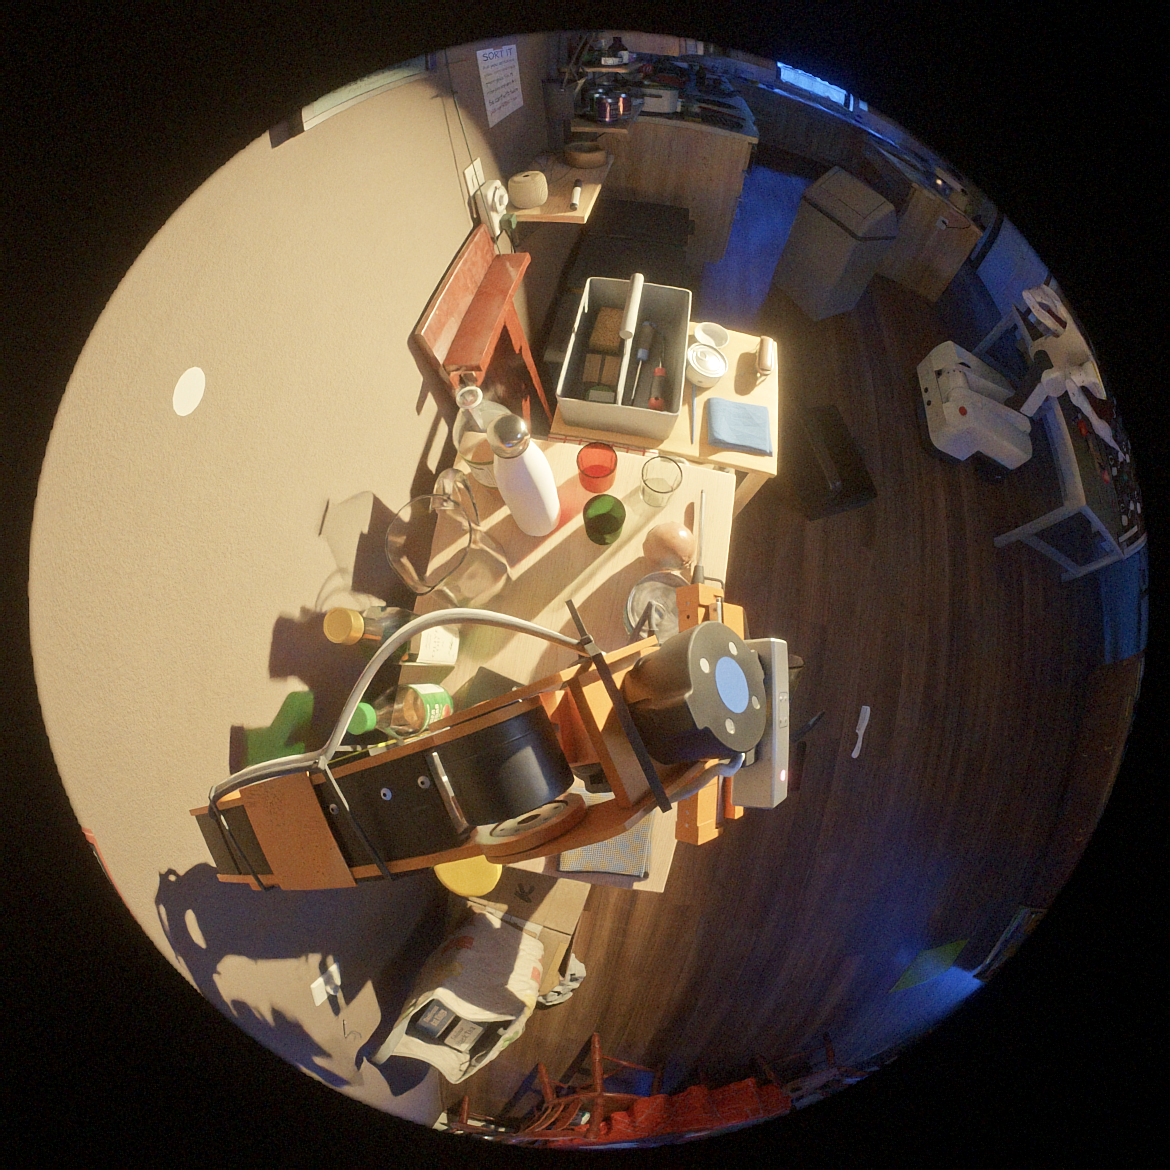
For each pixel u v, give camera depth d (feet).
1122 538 2.394
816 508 4.540
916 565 5.016
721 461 2.513
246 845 0.632
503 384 2.883
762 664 0.699
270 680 1.351
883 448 5.344
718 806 0.946
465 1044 2.009
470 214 1.879
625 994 4.070
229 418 0.938
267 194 0.596
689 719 0.529
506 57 0.912
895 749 4.582
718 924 4.256
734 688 0.613
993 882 3.912
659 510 2.186
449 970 2.198
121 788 0.556
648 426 2.390
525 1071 3.681
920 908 4.040
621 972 4.152
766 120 6.225
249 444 1.058
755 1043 3.694
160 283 0.416
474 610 0.719
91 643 0.519
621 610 2.098
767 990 3.968
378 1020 2.032
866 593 4.967
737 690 0.616
